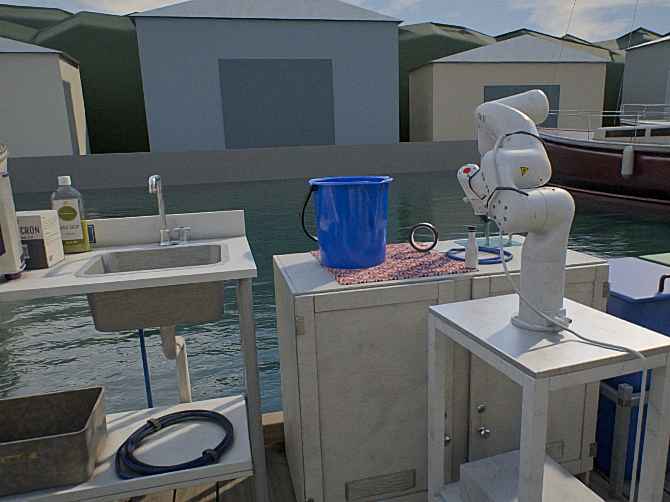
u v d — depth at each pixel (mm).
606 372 976
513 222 1047
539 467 967
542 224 1064
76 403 1575
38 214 1328
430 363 1322
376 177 1651
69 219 1505
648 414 1078
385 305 1369
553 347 1020
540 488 979
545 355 985
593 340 1030
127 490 1328
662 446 1069
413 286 1371
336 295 1324
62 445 1331
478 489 1264
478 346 1095
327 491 1446
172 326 1457
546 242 1081
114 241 1624
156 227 1646
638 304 1557
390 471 1483
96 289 1178
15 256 1208
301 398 1361
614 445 1618
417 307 1394
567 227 1073
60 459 1339
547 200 1054
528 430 954
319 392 1376
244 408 1731
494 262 1536
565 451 1627
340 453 1430
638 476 1726
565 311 1115
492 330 1123
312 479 1419
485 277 1420
